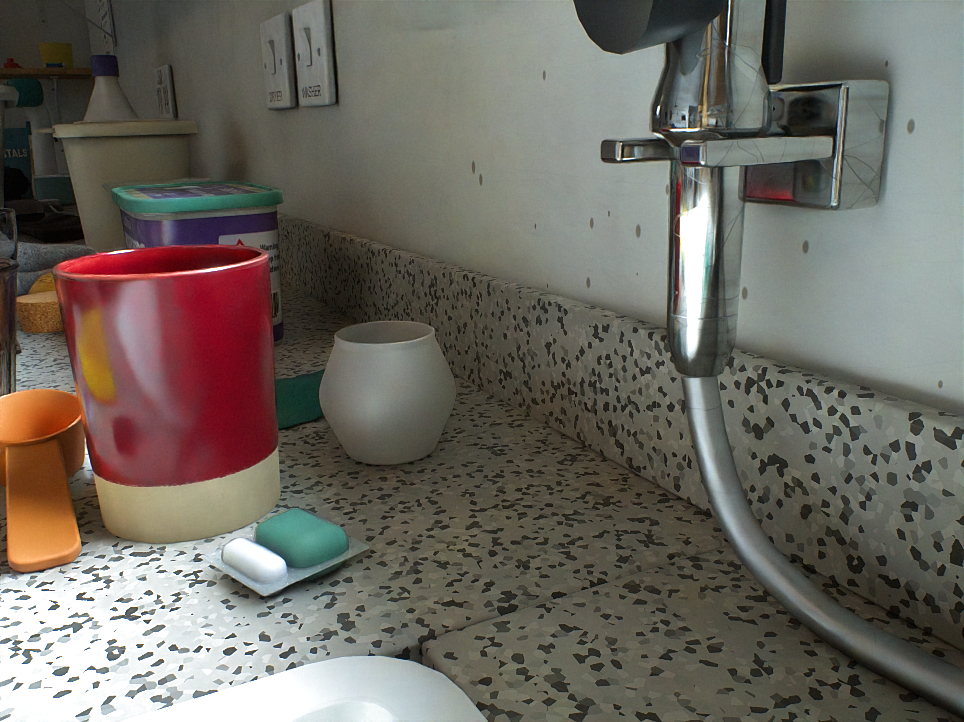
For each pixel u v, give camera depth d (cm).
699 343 28.7
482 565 32.7
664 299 39.3
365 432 40.9
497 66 49.6
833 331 31.2
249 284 34.5
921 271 27.7
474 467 42.0
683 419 36.9
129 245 67.4
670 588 30.8
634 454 40.4
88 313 32.6
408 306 62.5
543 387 47.0
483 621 29.2
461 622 29.1
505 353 50.3
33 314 72.0
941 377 27.7
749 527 29.0
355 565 33.0
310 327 71.9
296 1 80.5
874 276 29.3
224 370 34.2
